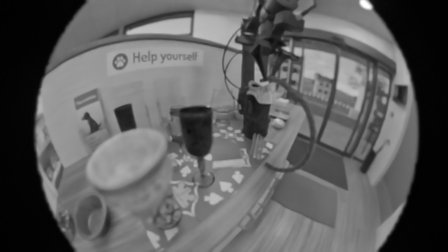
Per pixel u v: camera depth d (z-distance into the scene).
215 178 0.217
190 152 0.155
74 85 0.102
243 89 0.446
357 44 0.592
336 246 0.325
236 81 0.705
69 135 0.119
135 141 0.110
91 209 0.072
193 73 0.462
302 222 0.712
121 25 1.071
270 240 0.622
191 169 0.235
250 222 0.220
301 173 1.303
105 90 0.214
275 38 0.171
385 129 0.635
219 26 1.841
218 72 0.567
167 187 0.090
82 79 0.124
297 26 0.111
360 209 0.514
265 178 0.221
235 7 1.480
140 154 0.118
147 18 1.304
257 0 0.146
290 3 0.098
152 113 0.389
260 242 0.618
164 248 0.086
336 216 0.625
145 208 0.066
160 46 0.301
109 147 0.082
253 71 0.431
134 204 0.055
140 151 0.117
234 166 0.251
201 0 1.177
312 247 0.447
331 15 0.677
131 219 0.108
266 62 0.202
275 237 0.639
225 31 1.927
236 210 0.158
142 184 0.058
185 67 0.421
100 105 0.203
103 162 0.070
